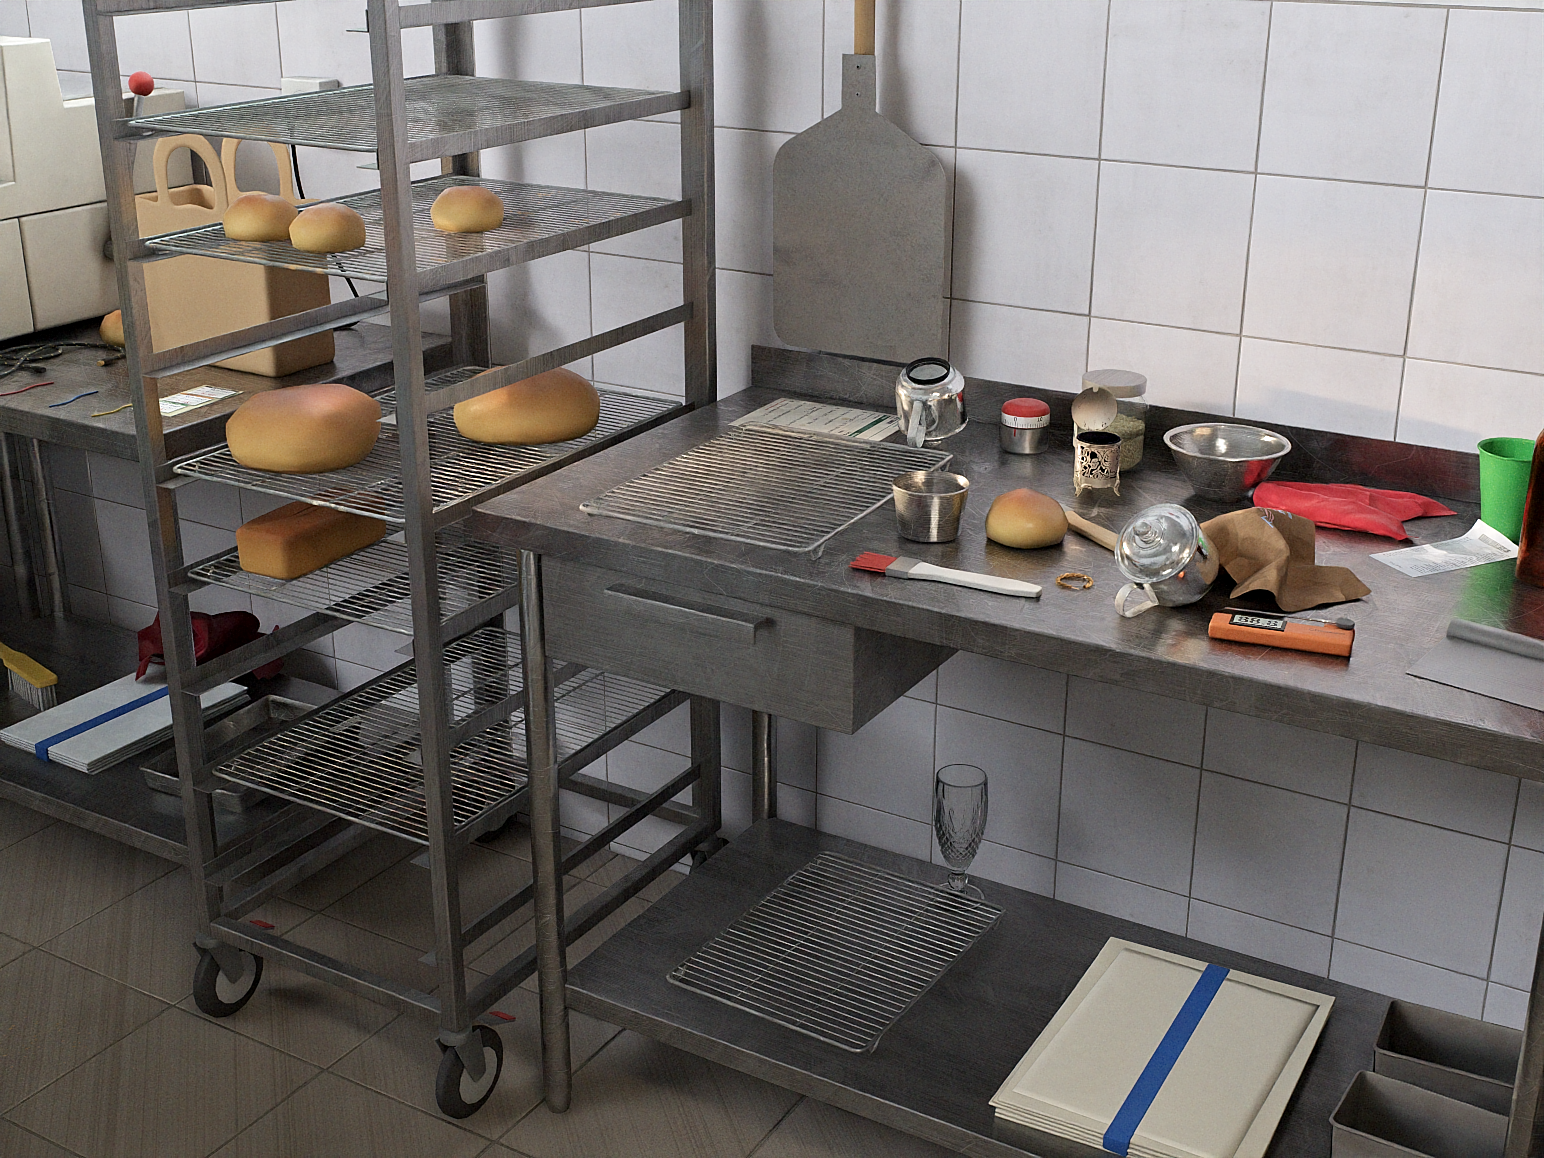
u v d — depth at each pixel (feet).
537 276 9.427
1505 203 6.961
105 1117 8.212
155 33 10.283
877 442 7.807
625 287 9.165
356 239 7.365
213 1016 8.827
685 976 7.960
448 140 7.011
